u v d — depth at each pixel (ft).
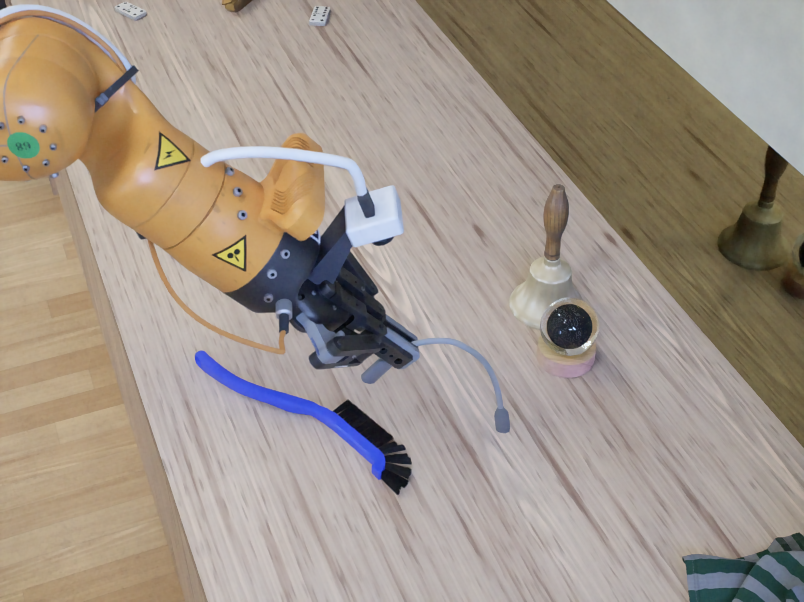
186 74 5.349
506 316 4.135
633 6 3.637
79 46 2.301
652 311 4.155
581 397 3.842
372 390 3.865
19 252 7.145
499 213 4.578
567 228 4.508
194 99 5.192
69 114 2.165
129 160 2.332
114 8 5.779
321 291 2.623
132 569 5.428
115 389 6.285
